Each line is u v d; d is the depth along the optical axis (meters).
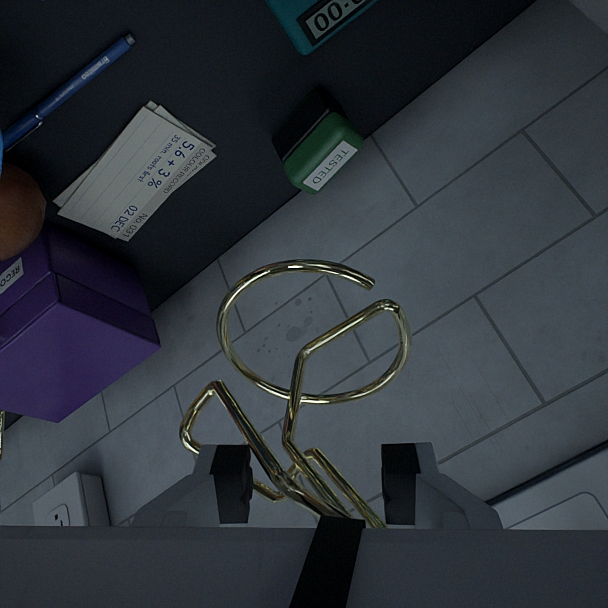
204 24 0.459
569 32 0.508
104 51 0.447
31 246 0.549
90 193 0.543
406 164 0.564
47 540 0.145
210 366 0.633
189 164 0.553
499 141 0.517
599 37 0.492
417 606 0.120
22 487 0.755
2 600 0.130
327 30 0.465
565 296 0.452
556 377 0.440
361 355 0.536
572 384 0.433
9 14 0.411
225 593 0.126
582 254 0.453
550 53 0.513
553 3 0.524
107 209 0.564
